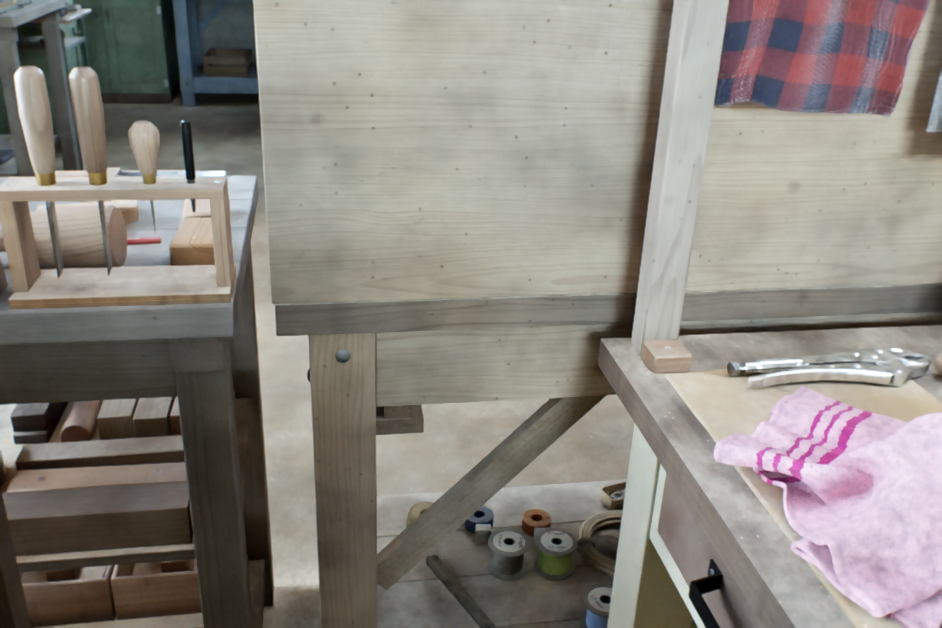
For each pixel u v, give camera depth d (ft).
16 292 3.255
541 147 3.261
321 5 2.932
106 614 4.996
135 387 3.476
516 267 3.446
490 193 3.302
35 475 4.110
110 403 4.596
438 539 4.118
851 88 3.021
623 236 3.467
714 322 3.757
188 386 3.494
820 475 2.445
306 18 2.941
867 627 2.097
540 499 5.898
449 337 3.576
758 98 3.007
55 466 4.255
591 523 5.580
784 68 2.940
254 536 5.556
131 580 4.929
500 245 3.396
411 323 3.473
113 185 3.205
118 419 4.492
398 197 3.249
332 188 3.194
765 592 2.230
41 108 3.053
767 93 2.985
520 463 4.017
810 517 2.452
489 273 3.437
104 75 19.394
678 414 2.972
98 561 3.781
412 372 3.614
